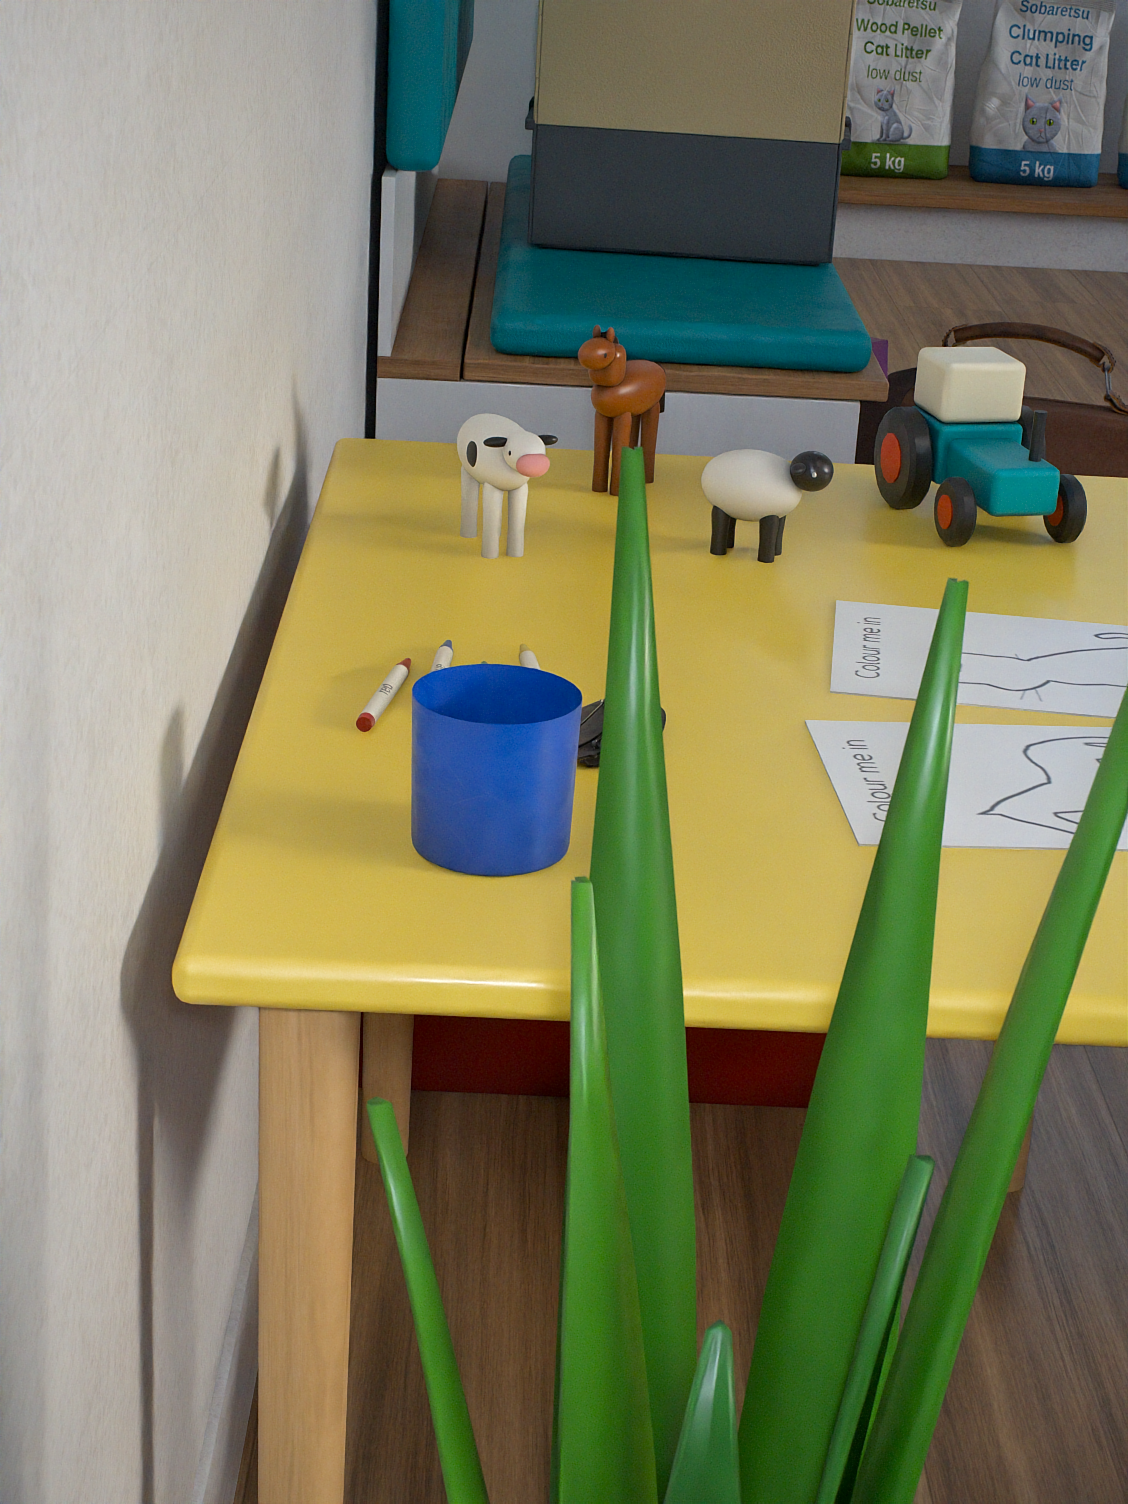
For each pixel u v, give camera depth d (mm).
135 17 910
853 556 1504
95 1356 970
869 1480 703
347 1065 1035
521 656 1293
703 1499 616
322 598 1379
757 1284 1714
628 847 751
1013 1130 639
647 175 2555
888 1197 744
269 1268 1068
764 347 2314
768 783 1170
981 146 5217
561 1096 1932
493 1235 1752
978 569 1493
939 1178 1854
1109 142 5444
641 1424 749
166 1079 1139
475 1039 1913
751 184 2551
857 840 1112
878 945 729
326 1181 1048
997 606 1431
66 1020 867
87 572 865
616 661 744
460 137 3204
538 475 1405
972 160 5259
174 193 1029
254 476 1388
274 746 1179
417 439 2324
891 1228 653
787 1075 1926
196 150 1089
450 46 2362
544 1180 1822
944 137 5212
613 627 743
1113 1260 1766
